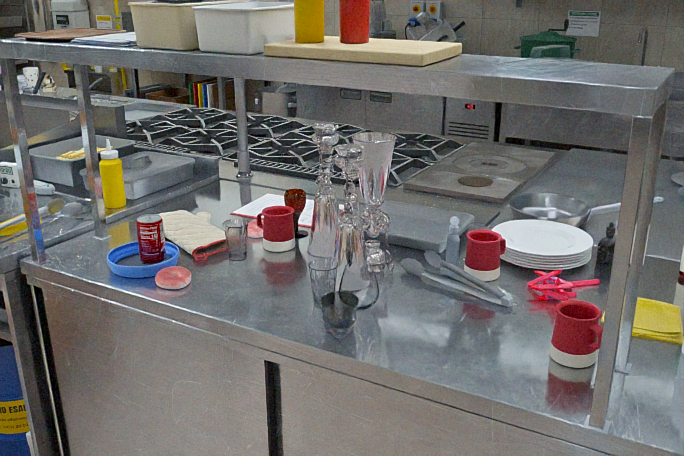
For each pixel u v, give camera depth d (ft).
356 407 4.805
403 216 7.126
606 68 3.794
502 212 7.264
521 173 8.515
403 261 5.846
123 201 7.252
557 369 4.450
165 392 5.686
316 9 4.245
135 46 4.859
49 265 6.006
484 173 8.527
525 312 5.181
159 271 5.678
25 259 6.129
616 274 3.548
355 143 5.513
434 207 7.364
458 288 5.519
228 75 4.370
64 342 6.187
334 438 5.000
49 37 5.132
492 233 5.773
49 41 5.235
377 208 5.747
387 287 5.588
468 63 3.972
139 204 7.326
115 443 6.279
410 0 17.320
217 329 5.129
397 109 15.813
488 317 5.110
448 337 4.838
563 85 3.388
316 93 16.738
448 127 15.457
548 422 4.000
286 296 5.441
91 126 6.237
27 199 5.801
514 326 4.981
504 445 4.300
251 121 11.337
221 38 4.392
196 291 5.526
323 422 5.005
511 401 4.126
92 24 22.924
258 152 9.477
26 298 6.291
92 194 6.438
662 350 4.660
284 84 18.998
